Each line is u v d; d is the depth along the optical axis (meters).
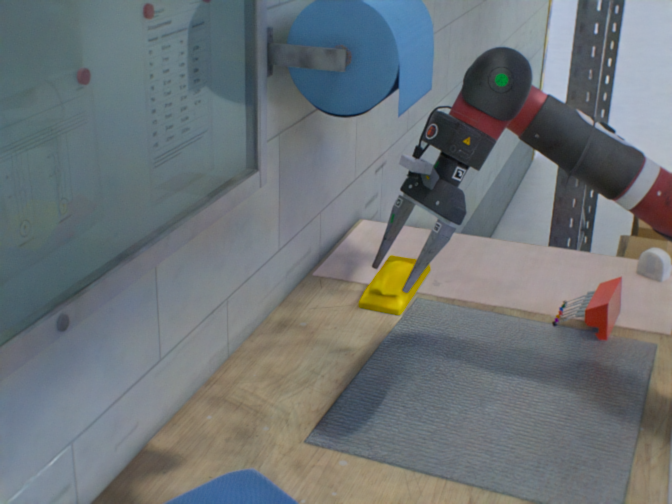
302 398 1.671
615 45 4.078
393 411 1.639
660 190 1.500
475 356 1.827
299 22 1.752
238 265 1.786
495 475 1.477
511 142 4.986
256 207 1.827
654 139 6.558
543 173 5.786
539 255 2.293
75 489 1.350
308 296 2.055
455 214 1.378
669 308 2.038
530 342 1.885
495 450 1.539
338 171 2.276
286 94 1.885
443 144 1.366
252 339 1.868
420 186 1.431
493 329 1.933
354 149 2.372
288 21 1.838
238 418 1.607
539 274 2.188
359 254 2.270
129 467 1.472
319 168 2.142
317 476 1.463
